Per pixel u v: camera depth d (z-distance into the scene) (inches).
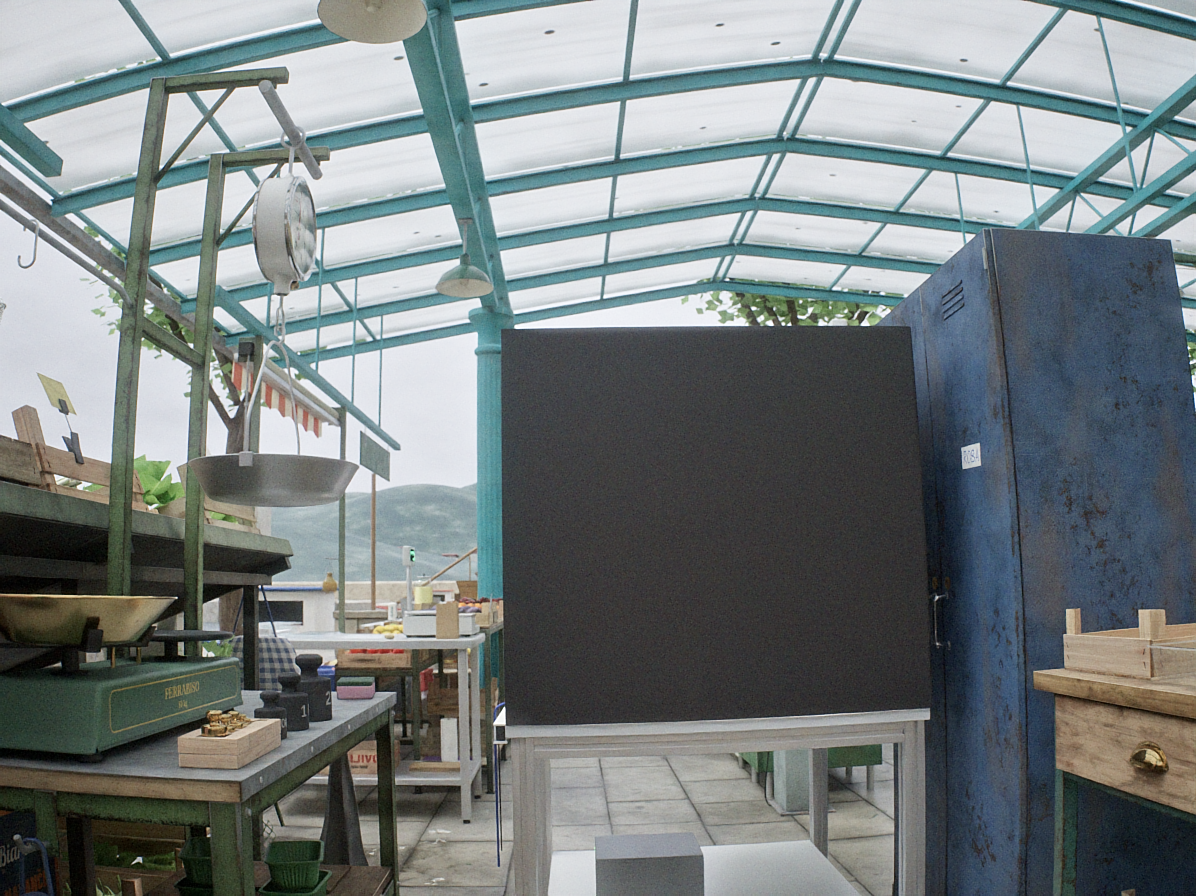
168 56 162.97
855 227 319.93
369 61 184.43
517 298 362.40
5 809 34.86
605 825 157.30
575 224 293.70
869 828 146.67
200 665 49.36
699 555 78.40
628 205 290.87
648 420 79.89
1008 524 72.63
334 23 106.98
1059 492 72.52
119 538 56.08
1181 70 196.48
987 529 76.64
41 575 52.82
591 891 93.78
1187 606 71.61
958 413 82.49
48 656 96.36
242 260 270.66
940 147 255.31
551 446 79.39
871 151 257.13
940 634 87.02
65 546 57.14
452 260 308.66
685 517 78.81
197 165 205.15
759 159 272.64
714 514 78.91
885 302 383.82
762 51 209.95
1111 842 68.61
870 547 78.82
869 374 80.95
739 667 77.17
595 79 210.63
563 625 77.32
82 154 189.86
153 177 59.92
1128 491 72.78
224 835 35.10
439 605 164.38
